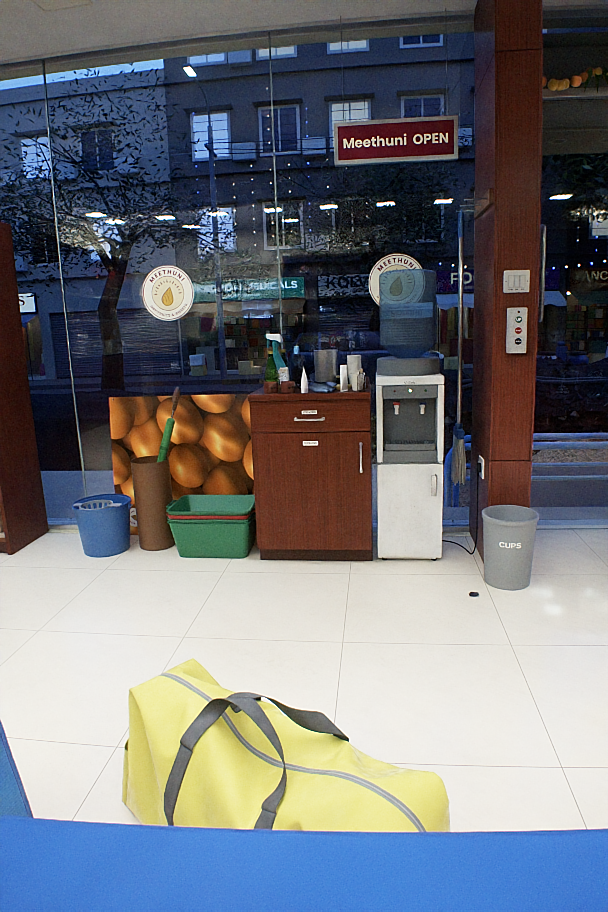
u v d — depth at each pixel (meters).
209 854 0.092
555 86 2.545
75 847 0.093
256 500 2.753
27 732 1.638
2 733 1.248
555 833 0.093
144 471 2.947
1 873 0.088
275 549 2.860
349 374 2.833
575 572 2.587
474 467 2.960
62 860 0.091
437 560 2.793
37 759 1.527
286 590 2.532
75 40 2.735
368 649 2.039
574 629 2.104
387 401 2.732
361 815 0.937
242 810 1.031
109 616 2.339
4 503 2.978
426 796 0.978
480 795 1.364
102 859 0.091
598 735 1.543
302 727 1.136
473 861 0.089
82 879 0.087
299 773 1.084
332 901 0.083
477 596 2.404
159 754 1.185
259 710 1.141
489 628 2.144
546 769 1.434
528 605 2.305
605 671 1.834
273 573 2.715
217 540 2.879
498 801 1.342
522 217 2.338
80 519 2.928
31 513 3.221
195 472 3.217
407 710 1.699
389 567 2.735
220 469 3.198
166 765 1.170
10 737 1.615
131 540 3.210
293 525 2.759
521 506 2.548
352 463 2.662
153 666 1.973
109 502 3.031
